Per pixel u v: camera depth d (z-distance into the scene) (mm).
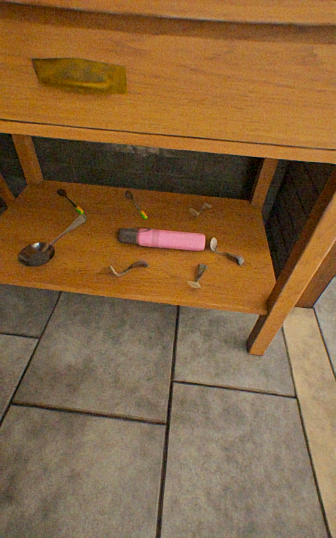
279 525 580
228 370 794
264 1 288
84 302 933
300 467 646
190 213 961
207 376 780
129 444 660
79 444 656
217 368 797
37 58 369
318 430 695
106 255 804
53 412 700
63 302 929
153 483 613
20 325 862
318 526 583
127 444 660
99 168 1101
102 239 850
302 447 673
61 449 648
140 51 350
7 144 1068
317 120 382
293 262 577
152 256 809
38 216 914
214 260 809
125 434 674
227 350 837
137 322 889
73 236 854
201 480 620
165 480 617
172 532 564
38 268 758
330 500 607
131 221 917
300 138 400
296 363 812
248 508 594
